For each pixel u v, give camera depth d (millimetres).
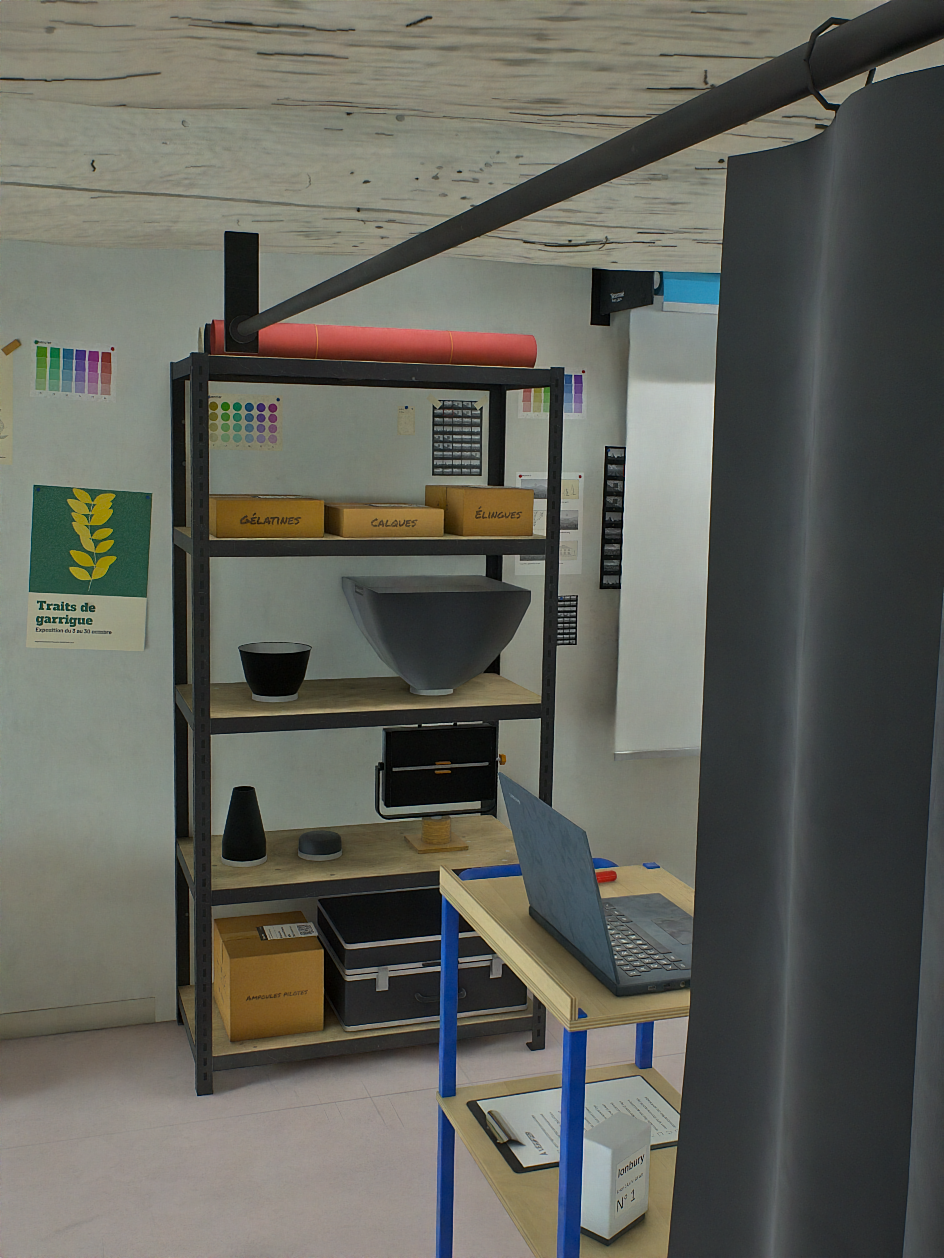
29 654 3476
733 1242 824
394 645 3362
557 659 3960
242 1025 3378
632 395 3788
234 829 3419
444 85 1397
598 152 899
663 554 3886
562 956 1884
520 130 2337
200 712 3175
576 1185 1713
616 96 1452
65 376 3413
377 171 2303
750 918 797
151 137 2159
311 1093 3327
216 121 2175
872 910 631
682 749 3986
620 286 3718
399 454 3723
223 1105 3258
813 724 653
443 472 3767
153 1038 3612
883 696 616
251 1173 2959
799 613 723
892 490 603
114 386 3454
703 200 2485
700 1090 833
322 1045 3390
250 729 3222
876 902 629
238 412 3564
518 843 1998
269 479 3616
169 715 3613
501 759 3660
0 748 3484
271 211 2346
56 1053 3513
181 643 3594
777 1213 707
